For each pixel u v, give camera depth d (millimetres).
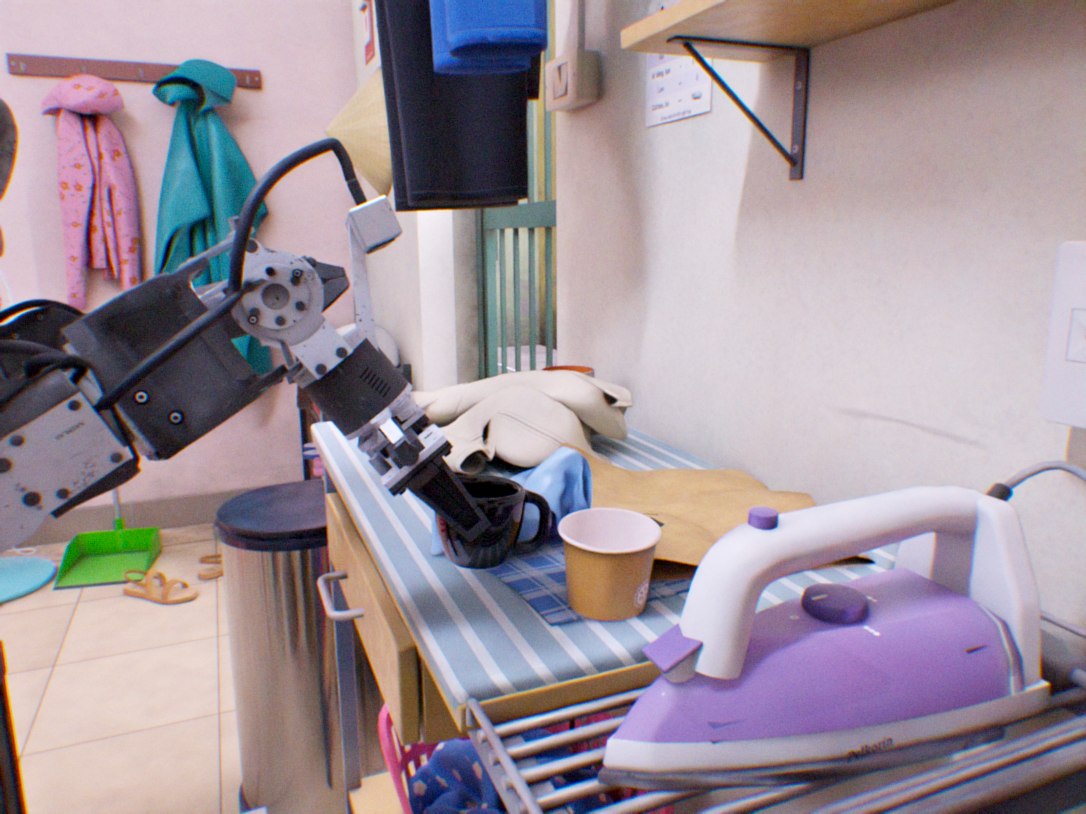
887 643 450
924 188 672
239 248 454
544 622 569
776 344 867
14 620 2325
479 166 1071
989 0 603
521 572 648
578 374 1002
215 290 520
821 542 442
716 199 947
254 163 2950
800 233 817
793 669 436
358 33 2905
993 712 464
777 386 871
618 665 531
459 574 652
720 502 783
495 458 994
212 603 2423
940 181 656
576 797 429
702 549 670
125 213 2722
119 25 2712
